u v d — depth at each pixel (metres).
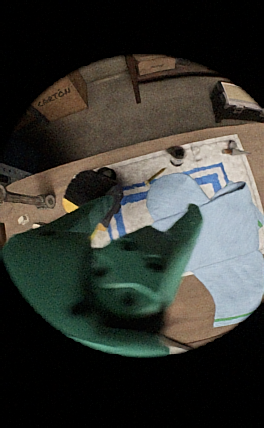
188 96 1.174
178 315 0.197
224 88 0.903
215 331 0.186
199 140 0.218
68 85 0.954
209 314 0.191
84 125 1.262
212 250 0.190
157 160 0.218
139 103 1.219
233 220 0.183
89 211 0.081
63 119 1.302
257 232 0.168
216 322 0.186
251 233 0.170
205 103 1.150
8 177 0.420
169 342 0.184
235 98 0.893
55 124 1.309
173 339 0.193
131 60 0.772
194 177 0.210
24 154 1.098
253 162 0.205
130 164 0.223
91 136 1.240
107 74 1.262
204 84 1.170
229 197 0.188
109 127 1.228
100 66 1.132
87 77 1.232
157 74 1.036
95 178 0.160
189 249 0.054
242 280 0.188
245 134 0.210
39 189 0.243
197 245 0.196
